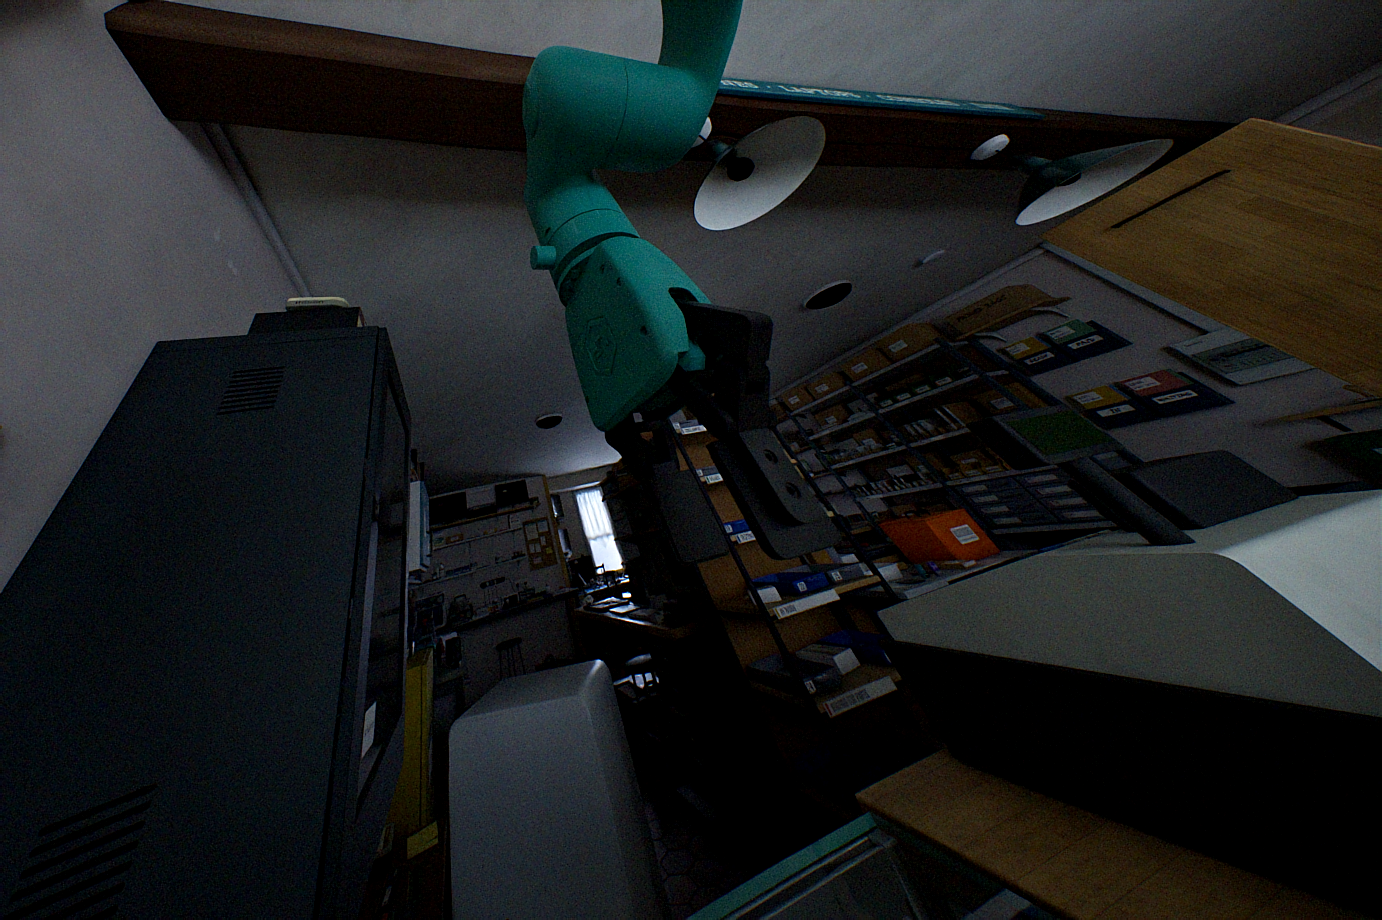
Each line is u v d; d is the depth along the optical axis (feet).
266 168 3.432
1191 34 4.588
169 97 2.454
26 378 1.628
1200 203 3.910
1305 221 3.540
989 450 9.040
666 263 0.643
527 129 0.813
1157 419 7.358
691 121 0.799
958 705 1.400
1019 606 1.257
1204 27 4.549
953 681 1.405
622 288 0.601
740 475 0.439
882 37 3.724
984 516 8.823
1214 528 1.151
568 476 19.967
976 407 9.441
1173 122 5.572
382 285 5.001
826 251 6.777
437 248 4.664
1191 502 1.211
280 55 2.381
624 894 3.000
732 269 6.599
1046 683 1.201
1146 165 3.911
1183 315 6.988
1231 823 0.966
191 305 2.638
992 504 8.630
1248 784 0.940
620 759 3.778
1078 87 4.860
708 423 0.482
